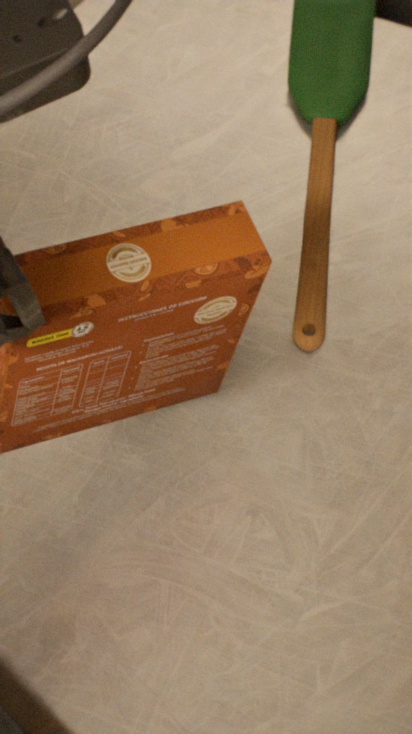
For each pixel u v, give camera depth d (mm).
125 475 920
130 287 750
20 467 924
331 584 883
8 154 1032
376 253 986
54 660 868
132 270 755
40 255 750
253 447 925
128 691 858
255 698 854
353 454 921
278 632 871
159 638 872
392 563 888
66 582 889
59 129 1040
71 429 847
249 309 808
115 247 760
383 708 849
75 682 861
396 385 942
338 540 896
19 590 888
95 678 862
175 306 773
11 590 888
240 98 1047
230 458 923
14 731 812
